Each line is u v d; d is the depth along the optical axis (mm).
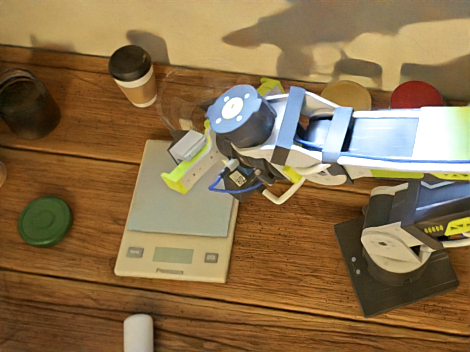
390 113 705
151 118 1106
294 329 932
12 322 936
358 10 977
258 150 704
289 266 978
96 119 1104
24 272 984
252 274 971
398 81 1116
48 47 1179
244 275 971
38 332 929
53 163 1063
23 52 1174
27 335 927
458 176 659
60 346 919
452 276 955
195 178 795
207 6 1019
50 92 1131
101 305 948
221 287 962
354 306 948
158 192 1011
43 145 1079
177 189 792
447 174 662
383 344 922
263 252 988
